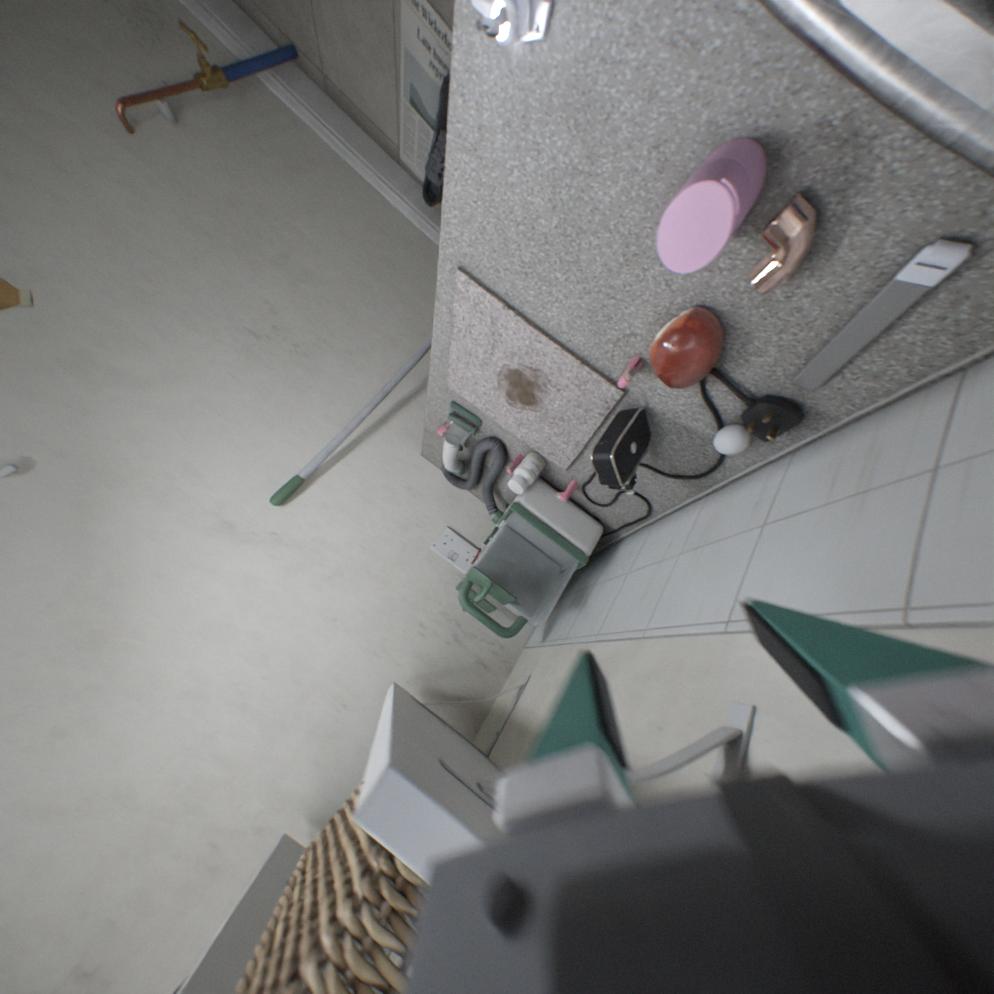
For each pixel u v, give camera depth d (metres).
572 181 0.483
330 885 0.262
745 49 0.368
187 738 0.882
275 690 0.941
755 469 0.620
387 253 1.474
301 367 1.232
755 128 0.389
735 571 0.496
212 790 0.867
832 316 0.447
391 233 1.509
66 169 1.240
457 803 0.210
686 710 0.429
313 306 1.315
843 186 0.387
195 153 1.375
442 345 0.801
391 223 1.524
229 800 0.868
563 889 0.061
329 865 0.304
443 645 1.066
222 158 1.398
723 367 0.534
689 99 0.398
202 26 1.540
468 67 0.474
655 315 0.531
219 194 1.352
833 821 0.064
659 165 0.434
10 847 0.799
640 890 0.056
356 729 0.955
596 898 0.057
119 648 0.905
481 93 0.481
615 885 0.058
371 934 0.197
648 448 0.697
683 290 0.495
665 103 0.407
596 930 0.054
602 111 0.433
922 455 0.398
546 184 0.499
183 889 0.822
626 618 0.662
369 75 1.459
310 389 1.215
